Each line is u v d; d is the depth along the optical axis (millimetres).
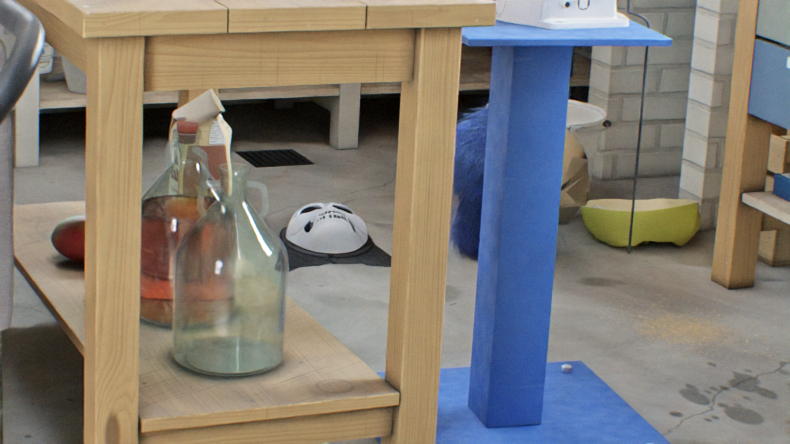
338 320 3745
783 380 3540
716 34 4365
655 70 4880
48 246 3448
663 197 4782
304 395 2807
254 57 2619
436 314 2829
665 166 4976
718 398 3434
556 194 3119
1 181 2654
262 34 2614
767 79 3875
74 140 5033
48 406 3229
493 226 3144
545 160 3096
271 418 2764
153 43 2555
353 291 3926
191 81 2592
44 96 4765
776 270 4223
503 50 3071
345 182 4759
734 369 3586
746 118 3959
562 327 3774
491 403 3197
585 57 5637
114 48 2513
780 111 3841
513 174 3086
